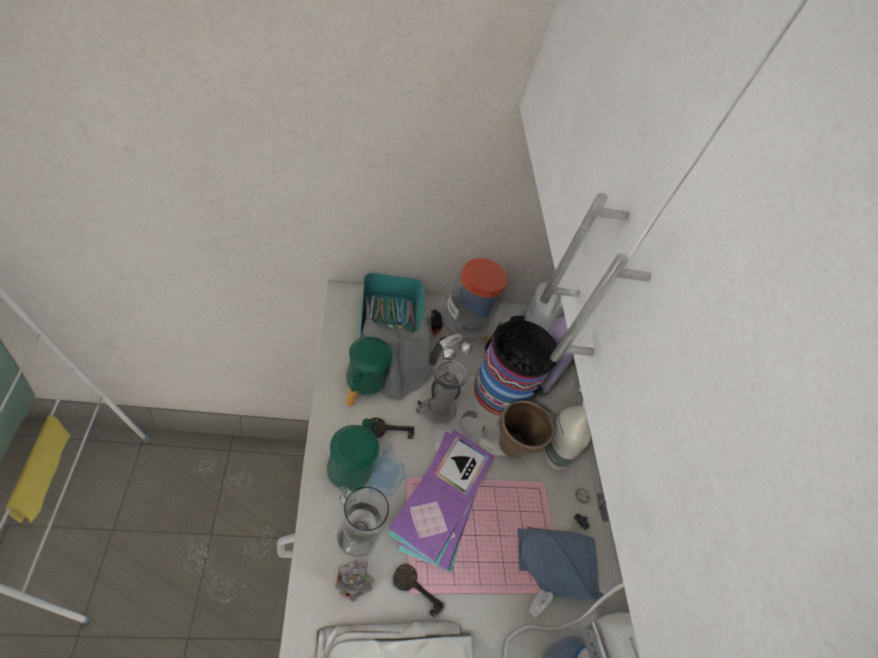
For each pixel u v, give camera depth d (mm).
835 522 321
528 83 1004
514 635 990
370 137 1103
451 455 1175
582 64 768
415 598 997
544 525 1129
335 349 1291
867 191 325
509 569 1060
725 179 449
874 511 300
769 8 422
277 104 1045
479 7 917
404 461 1155
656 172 551
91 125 1073
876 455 302
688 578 438
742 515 391
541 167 885
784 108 396
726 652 391
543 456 1230
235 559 1808
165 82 1008
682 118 518
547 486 1187
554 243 794
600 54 713
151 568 1743
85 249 1327
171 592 1714
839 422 326
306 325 1570
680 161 513
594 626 773
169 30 937
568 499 1179
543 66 932
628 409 552
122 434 1981
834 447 327
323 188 1199
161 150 1118
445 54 977
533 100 964
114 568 1722
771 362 381
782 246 383
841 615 311
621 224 609
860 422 313
